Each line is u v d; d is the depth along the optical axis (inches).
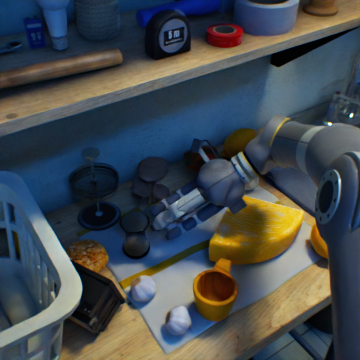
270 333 32.65
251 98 50.23
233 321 33.34
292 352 70.09
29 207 29.98
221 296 34.07
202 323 33.12
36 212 29.57
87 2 29.67
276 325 33.14
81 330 32.70
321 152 21.89
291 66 51.20
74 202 43.25
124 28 33.27
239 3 32.22
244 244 35.80
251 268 37.14
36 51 29.95
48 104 24.69
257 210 38.80
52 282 28.22
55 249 27.11
